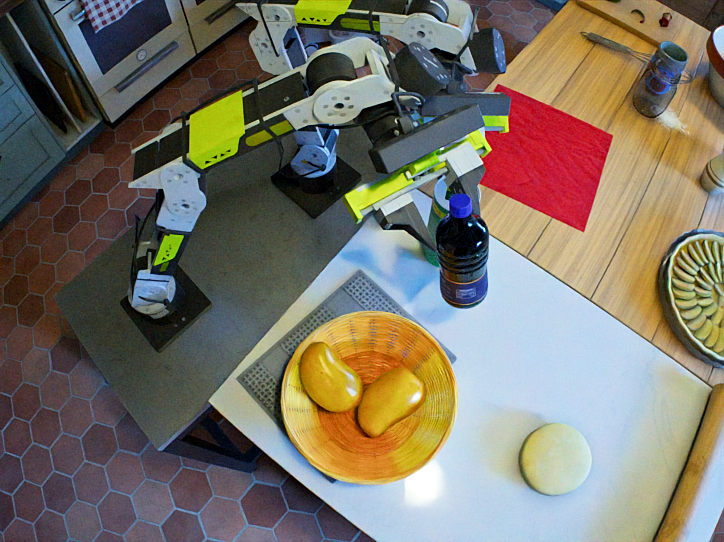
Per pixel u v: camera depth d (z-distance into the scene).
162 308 0.852
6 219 1.928
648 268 0.831
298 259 0.982
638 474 0.673
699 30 1.174
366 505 0.669
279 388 0.743
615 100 1.018
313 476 0.687
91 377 1.646
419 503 0.669
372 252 0.848
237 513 1.455
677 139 0.972
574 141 0.958
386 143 0.490
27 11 1.557
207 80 2.296
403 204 0.541
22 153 1.770
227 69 2.327
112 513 1.435
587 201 0.893
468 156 0.562
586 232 0.864
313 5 0.629
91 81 1.820
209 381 0.874
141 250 0.790
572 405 0.727
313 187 1.009
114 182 2.029
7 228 1.938
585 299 0.806
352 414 0.717
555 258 0.841
